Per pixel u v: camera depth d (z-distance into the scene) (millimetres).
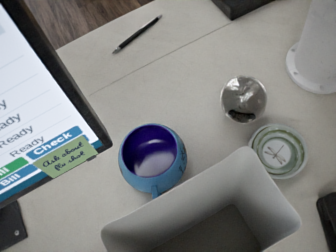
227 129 538
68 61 660
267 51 602
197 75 597
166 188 473
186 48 631
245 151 297
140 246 413
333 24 420
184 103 573
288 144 501
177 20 671
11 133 258
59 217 506
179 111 567
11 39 190
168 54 630
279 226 319
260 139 509
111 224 279
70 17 2076
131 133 488
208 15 666
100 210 503
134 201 503
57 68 232
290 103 544
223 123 545
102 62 645
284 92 556
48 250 482
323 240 434
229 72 591
